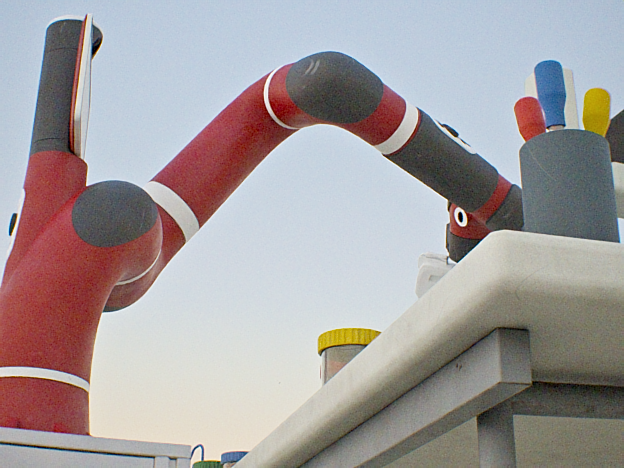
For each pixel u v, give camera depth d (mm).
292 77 1606
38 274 1287
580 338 656
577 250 596
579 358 697
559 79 675
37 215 1347
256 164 1699
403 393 784
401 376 740
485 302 598
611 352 685
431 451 989
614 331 642
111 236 1326
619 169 935
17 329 1263
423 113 1643
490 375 634
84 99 1402
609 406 733
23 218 1352
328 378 1240
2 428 1129
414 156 1637
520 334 635
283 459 1038
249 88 1701
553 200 653
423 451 989
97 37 1488
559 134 666
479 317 618
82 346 1293
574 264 592
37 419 1221
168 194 1590
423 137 1628
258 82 1697
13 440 1127
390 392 782
